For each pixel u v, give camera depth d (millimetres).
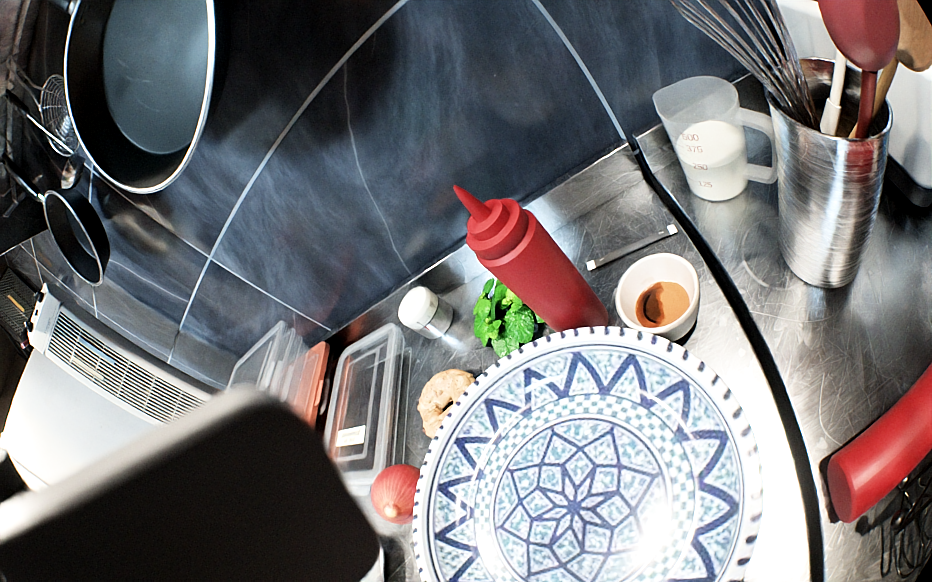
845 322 134
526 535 234
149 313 617
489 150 372
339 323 626
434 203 429
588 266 362
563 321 285
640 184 369
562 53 280
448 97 323
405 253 494
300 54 274
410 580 289
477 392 315
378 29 263
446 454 311
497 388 317
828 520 79
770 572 93
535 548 221
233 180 384
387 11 249
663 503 177
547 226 431
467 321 467
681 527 156
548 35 266
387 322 589
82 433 611
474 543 255
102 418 713
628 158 349
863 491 53
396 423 445
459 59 291
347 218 444
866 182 77
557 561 203
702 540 138
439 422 365
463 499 290
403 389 484
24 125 184
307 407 531
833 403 122
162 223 424
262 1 219
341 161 378
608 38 260
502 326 393
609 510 204
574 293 268
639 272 266
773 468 140
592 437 248
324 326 636
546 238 240
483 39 274
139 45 168
